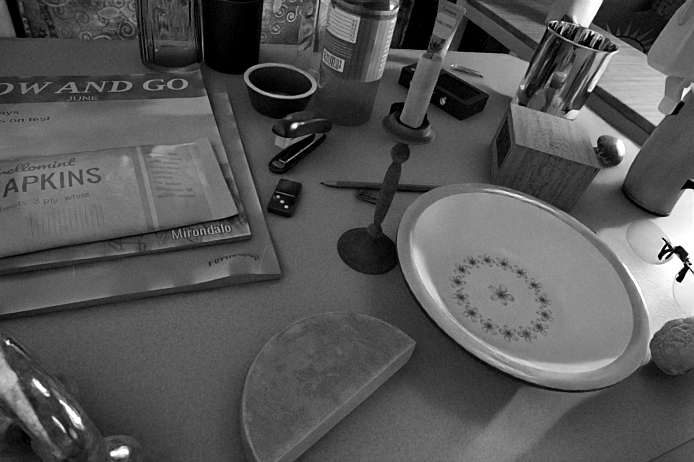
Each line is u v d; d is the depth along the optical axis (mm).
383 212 375
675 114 503
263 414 262
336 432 291
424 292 329
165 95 521
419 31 1842
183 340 317
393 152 335
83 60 560
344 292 376
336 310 361
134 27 937
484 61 826
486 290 400
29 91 478
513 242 442
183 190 396
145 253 356
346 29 478
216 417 284
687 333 347
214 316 335
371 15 465
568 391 295
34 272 326
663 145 520
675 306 443
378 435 295
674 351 349
